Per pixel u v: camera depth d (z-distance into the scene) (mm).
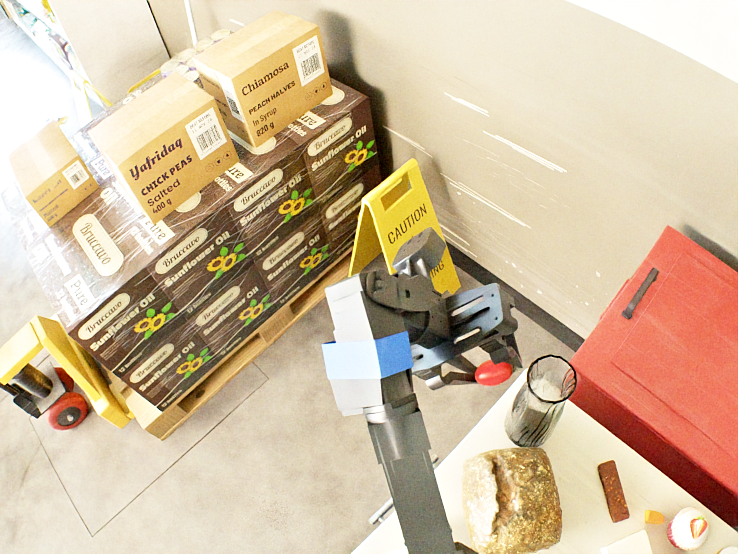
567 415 804
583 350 888
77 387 1904
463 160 1542
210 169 1381
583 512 712
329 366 450
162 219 1356
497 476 701
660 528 673
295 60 1375
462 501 715
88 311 1215
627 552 639
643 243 1187
